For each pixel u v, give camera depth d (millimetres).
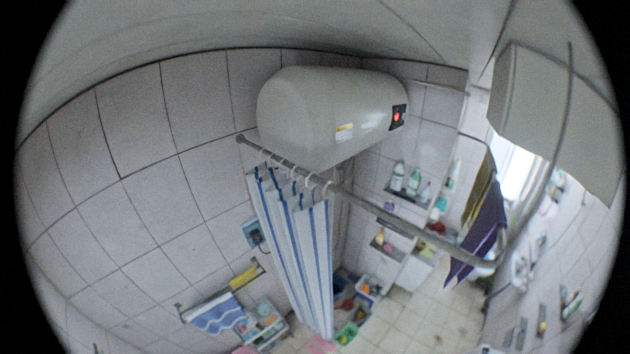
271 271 1215
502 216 279
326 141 516
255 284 1131
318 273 583
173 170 550
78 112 192
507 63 177
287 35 467
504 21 102
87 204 283
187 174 599
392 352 1274
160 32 185
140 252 494
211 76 533
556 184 796
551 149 145
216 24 257
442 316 1506
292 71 498
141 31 141
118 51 152
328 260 577
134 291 469
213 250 795
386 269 1698
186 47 357
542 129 152
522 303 751
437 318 1502
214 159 668
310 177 451
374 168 1386
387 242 1559
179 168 566
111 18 57
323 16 297
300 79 478
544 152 159
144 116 406
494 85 320
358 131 594
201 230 716
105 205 351
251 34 400
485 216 387
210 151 643
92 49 77
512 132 205
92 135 265
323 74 508
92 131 261
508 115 202
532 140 176
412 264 1673
